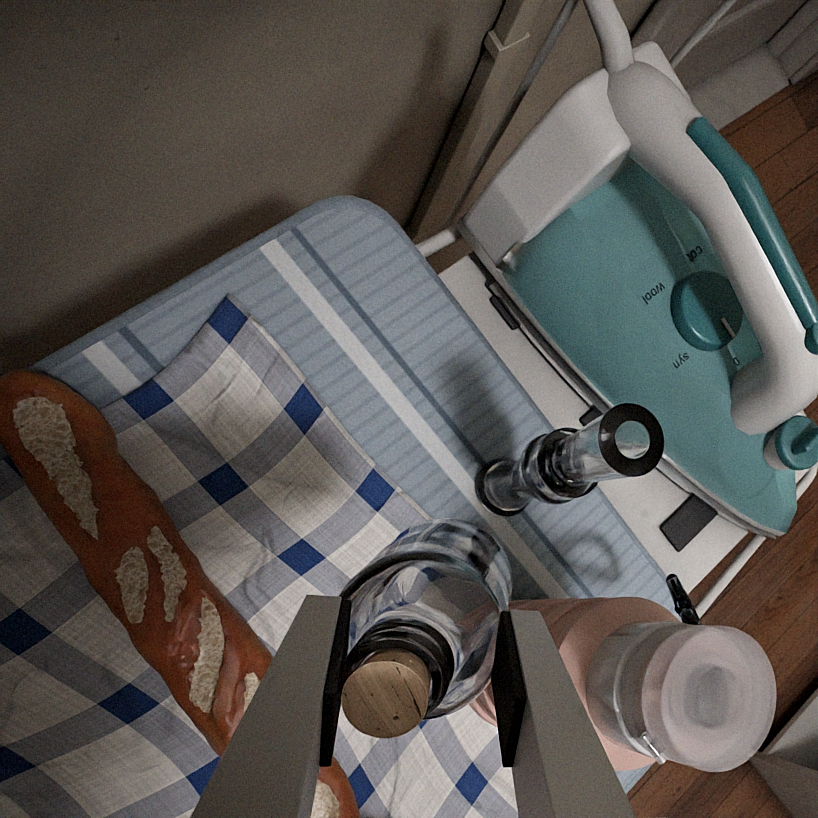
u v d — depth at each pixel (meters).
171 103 0.344
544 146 0.332
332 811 0.341
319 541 0.360
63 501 0.295
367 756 0.369
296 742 0.111
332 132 0.473
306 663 0.129
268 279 0.351
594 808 0.112
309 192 0.531
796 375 0.357
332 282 0.364
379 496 0.372
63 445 0.295
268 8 0.329
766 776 1.546
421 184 0.673
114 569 0.300
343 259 0.367
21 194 0.333
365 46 0.408
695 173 0.317
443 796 0.386
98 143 0.336
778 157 1.605
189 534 0.335
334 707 0.127
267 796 0.100
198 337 0.336
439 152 0.630
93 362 0.320
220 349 0.339
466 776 0.392
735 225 0.323
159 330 0.331
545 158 0.335
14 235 0.355
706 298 0.383
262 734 0.111
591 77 0.317
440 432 0.388
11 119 0.290
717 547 0.489
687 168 0.318
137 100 0.327
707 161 0.315
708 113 1.517
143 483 0.312
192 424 0.335
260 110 0.397
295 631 0.137
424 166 0.637
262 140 0.426
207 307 0.339
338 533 0.364
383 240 0.375
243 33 0.333
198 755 0.336
